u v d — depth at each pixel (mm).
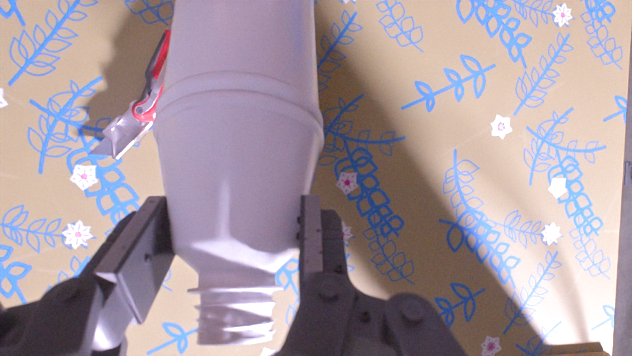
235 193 100
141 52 347
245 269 105
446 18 397
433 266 407
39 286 340
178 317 363
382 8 384
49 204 339
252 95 104
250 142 103
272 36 118
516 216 421
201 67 109
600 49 431
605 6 430
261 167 104
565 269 435
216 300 102
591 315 444
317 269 84
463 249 412
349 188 387
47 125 336
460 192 408
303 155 115
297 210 113
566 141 428
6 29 327
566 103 426
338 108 381
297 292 382
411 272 402
